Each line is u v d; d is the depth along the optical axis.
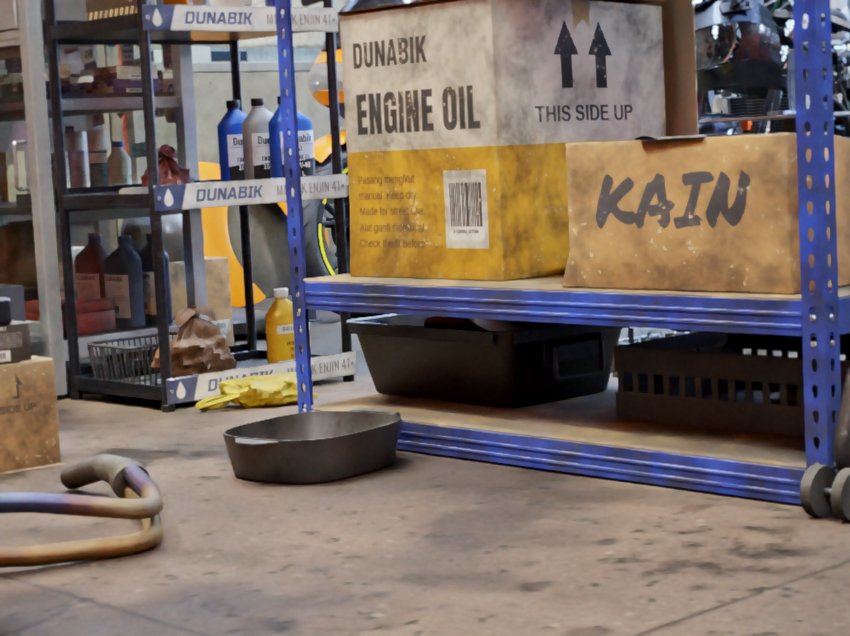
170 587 2.309
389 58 3.296
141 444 3.468
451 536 2.525
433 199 3.247
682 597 2.133
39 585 2.356
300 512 2.744
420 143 3.254
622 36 3.333
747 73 4.582
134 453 3.367
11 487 3.078
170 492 2.960
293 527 2.638
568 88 3.233
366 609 2.151
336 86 4.173
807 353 2.563
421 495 2.829
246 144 4.235
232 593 2.261
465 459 3.129
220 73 6.581
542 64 3.185
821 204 2.521
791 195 2.621
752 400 2.903
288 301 4.229
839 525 2.472
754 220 2.662
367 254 3.396
